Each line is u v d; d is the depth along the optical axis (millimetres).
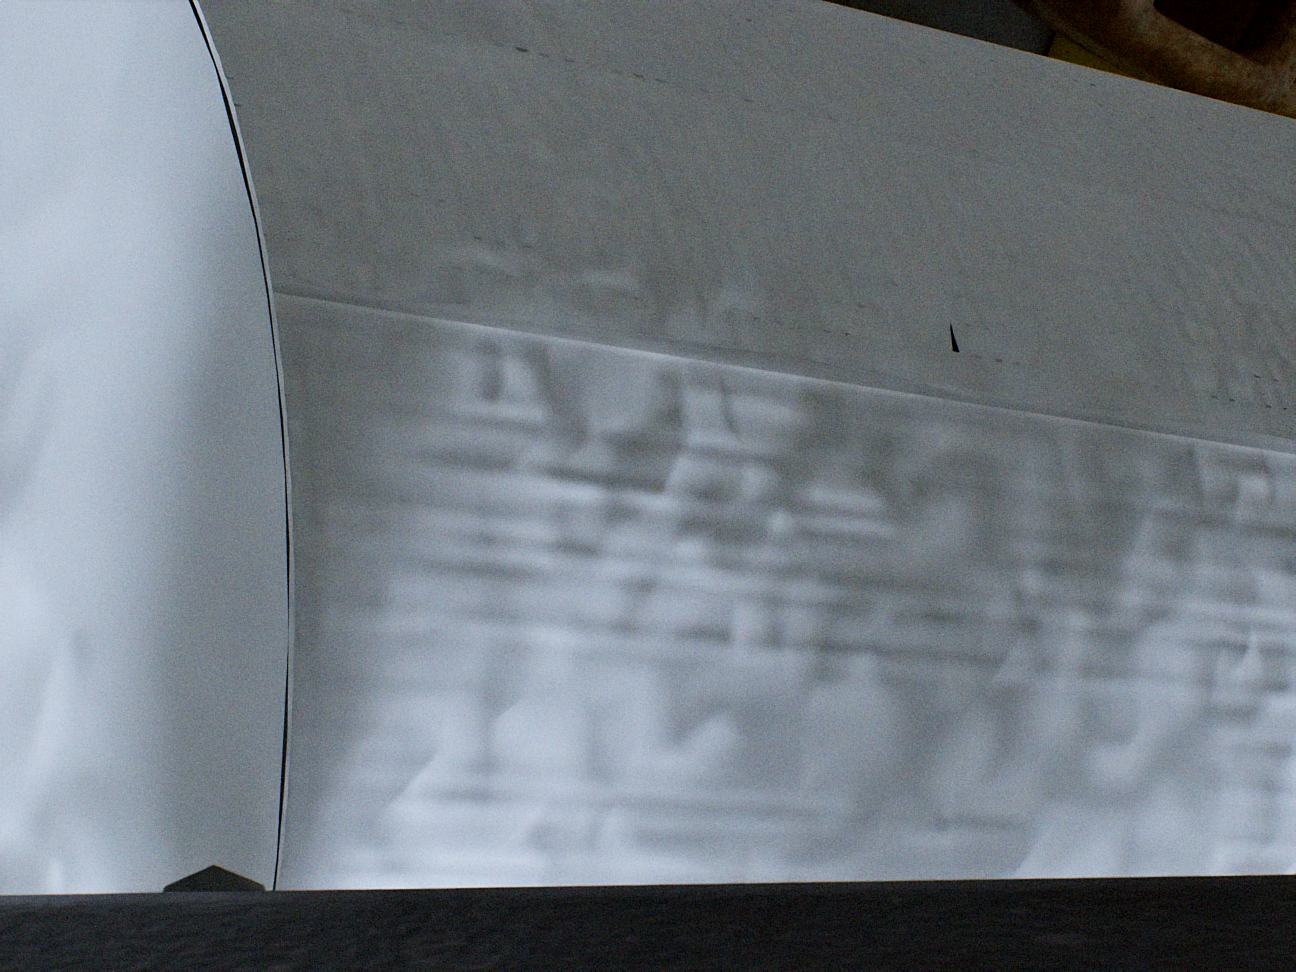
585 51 160
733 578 145
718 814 143
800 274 157
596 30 163
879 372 156
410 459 136
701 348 149
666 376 147
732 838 143
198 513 140
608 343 146
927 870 150
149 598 143
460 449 138
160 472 144
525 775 137
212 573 138
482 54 154
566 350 144
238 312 138
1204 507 167
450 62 152
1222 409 171
